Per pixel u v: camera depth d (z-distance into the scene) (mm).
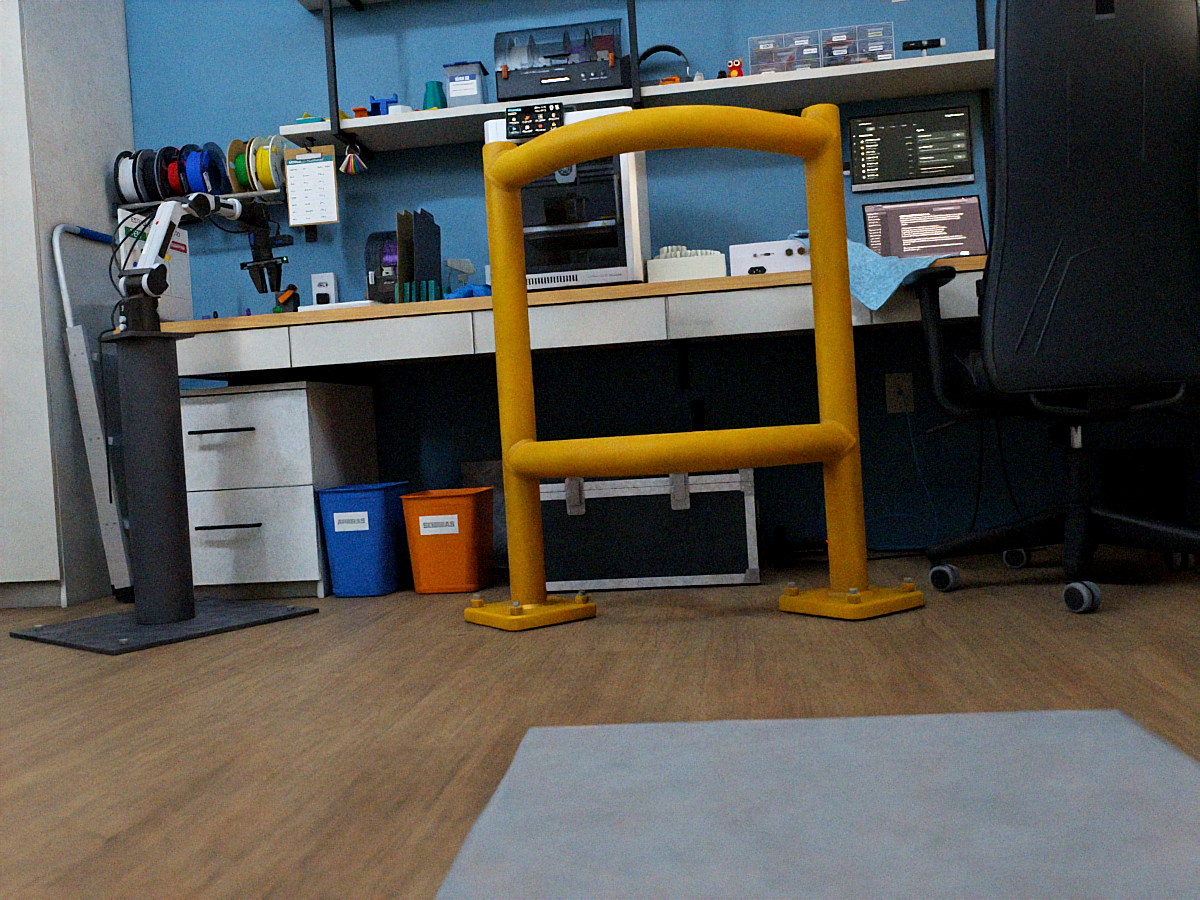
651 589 2724
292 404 2914
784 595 2313
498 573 3221
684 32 3307
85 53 3326
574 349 3173
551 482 2745
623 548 2723
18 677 2116
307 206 3239
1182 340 2133
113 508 3078
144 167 3354
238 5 3508
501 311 2367
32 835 1216
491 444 3428
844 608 2150
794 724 1446
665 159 3326
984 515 3221
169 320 3111
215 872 1076
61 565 3064
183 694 1876
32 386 3049
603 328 2721
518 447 2357
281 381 3522
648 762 1323
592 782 1262
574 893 965
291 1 3482
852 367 2255
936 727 1392
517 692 1738
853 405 2252
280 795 1300
